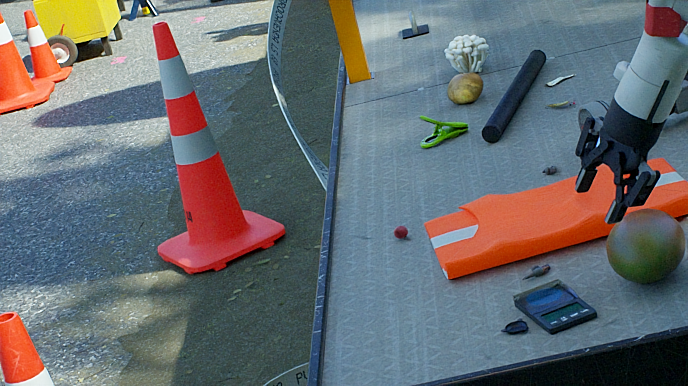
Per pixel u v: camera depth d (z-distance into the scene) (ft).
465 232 8.106
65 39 30.414
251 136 22.587
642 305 6.784
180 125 17.496
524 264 7.545
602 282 7.117
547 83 10.330
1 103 28.405
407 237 8.293
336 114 10.776
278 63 16.897
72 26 30.513
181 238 18.609
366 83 11.511
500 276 7.482
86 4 30.347
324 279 7.919
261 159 21.360
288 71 25.759
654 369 6.423
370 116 10.657
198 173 17.684
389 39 12.636
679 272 7.007
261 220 18.489
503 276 7.472
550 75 10.489
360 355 7.037
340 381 6.835
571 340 6.638
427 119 9.608
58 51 30.527
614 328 6.641
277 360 14.894
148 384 15.123
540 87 10.284
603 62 10.461
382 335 7.183
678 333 6.369
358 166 9.672
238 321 16.067
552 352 6.576
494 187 8.684
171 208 20.289
